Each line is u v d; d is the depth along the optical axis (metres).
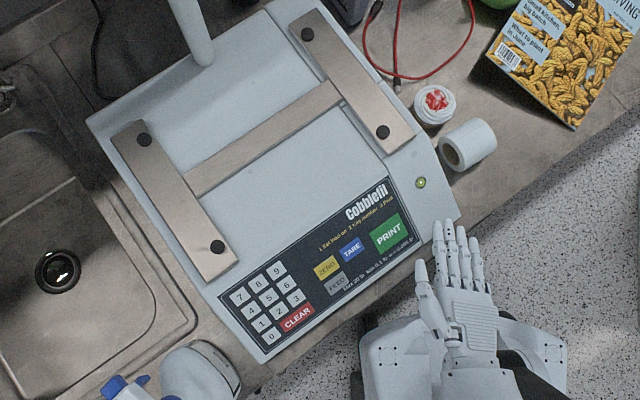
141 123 0.550
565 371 1.151
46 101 0.690
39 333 0.823
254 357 0.580
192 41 0.517
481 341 0.499
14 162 0.737
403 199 0.585
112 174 0.676
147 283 0.647
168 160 0.543
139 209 0.668
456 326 0.496
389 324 1.267
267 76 0.578
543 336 1.163
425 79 0.718
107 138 0.557
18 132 0.684
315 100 0.563
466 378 0.467
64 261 0.847
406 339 1.161
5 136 0.680
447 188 0.605
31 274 0.841
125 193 0.672
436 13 0.740
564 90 0.705
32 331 0.823
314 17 0.582
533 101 0.717
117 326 0.829
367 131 0.568
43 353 0.817
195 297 0.648
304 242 0.551
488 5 0.729
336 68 0.570
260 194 0.550
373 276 0.606
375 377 1.140
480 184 0.690
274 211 0.547
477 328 0.506
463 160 0.639
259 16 0.593
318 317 0.595
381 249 0.594
